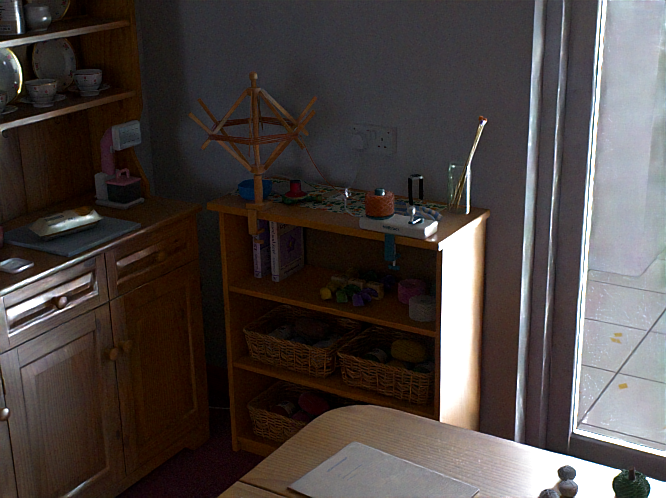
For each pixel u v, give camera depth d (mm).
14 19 2868
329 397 3601
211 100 3526
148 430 3285
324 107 3293
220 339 3842
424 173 3173
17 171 3174
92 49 3297
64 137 3319
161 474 3381
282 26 3285
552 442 3403
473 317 3116
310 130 3348
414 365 3222
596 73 2971
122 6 3178
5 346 2708
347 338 3308
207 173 3633
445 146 3107
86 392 3005
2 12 2854
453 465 2014
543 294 3184
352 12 3137
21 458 2824
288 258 3356
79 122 3365
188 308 3364
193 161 3651
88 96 3160
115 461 3167
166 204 3307
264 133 3449
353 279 3205
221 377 3878
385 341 3358
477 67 2977
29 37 2852
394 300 3165
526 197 3025
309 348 3224
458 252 2936
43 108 3002
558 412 3357
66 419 2952
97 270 2960
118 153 3374
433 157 3140
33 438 2860
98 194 3299
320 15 3200
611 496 1906
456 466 2010
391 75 3132
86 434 3035
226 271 3286
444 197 3161
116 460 3170
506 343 3200
